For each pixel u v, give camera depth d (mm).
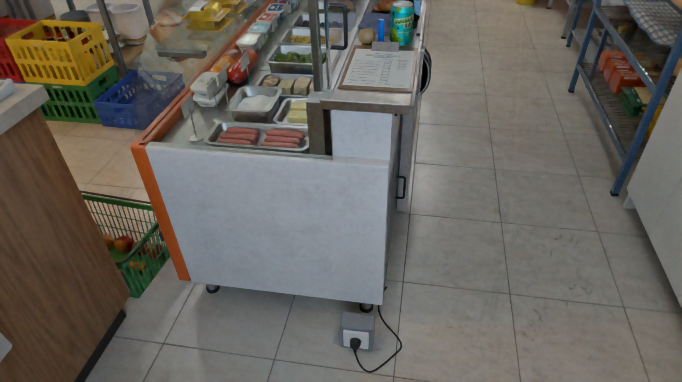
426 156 2498
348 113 1215
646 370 1536
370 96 1166
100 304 1543
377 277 1545
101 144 2658
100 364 1595
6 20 2827
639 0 2582
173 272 1907
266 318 1725
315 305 1765
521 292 1791
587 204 2174
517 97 2978
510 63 3367
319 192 1355
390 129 1225
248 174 1357
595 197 2211
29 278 1243
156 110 2766
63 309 1377
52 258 1317
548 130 2671
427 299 1776
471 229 2063
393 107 1144
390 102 1141
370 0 1744
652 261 1897
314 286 1629
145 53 3649
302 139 1414
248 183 1379
